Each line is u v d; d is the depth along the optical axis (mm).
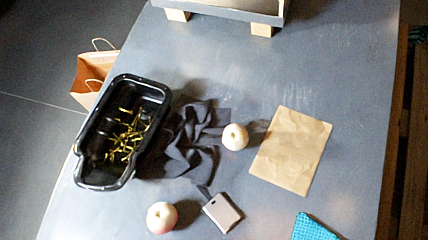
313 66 965
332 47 989
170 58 990
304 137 878
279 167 847
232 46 1001
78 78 1392
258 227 792
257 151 867
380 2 1056
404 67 1512
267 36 1005
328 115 903
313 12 1044
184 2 946
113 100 876
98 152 830
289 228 789
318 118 900
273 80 951
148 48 1006
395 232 1252
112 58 1458
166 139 868
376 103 913
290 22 1030
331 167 845
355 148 863
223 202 806
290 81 948
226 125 896
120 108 874
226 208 800
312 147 866
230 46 1001
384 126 885
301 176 836
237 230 791
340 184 827
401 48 1553
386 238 1224
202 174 838
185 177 843
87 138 818
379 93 925
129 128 892
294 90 936
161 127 861
